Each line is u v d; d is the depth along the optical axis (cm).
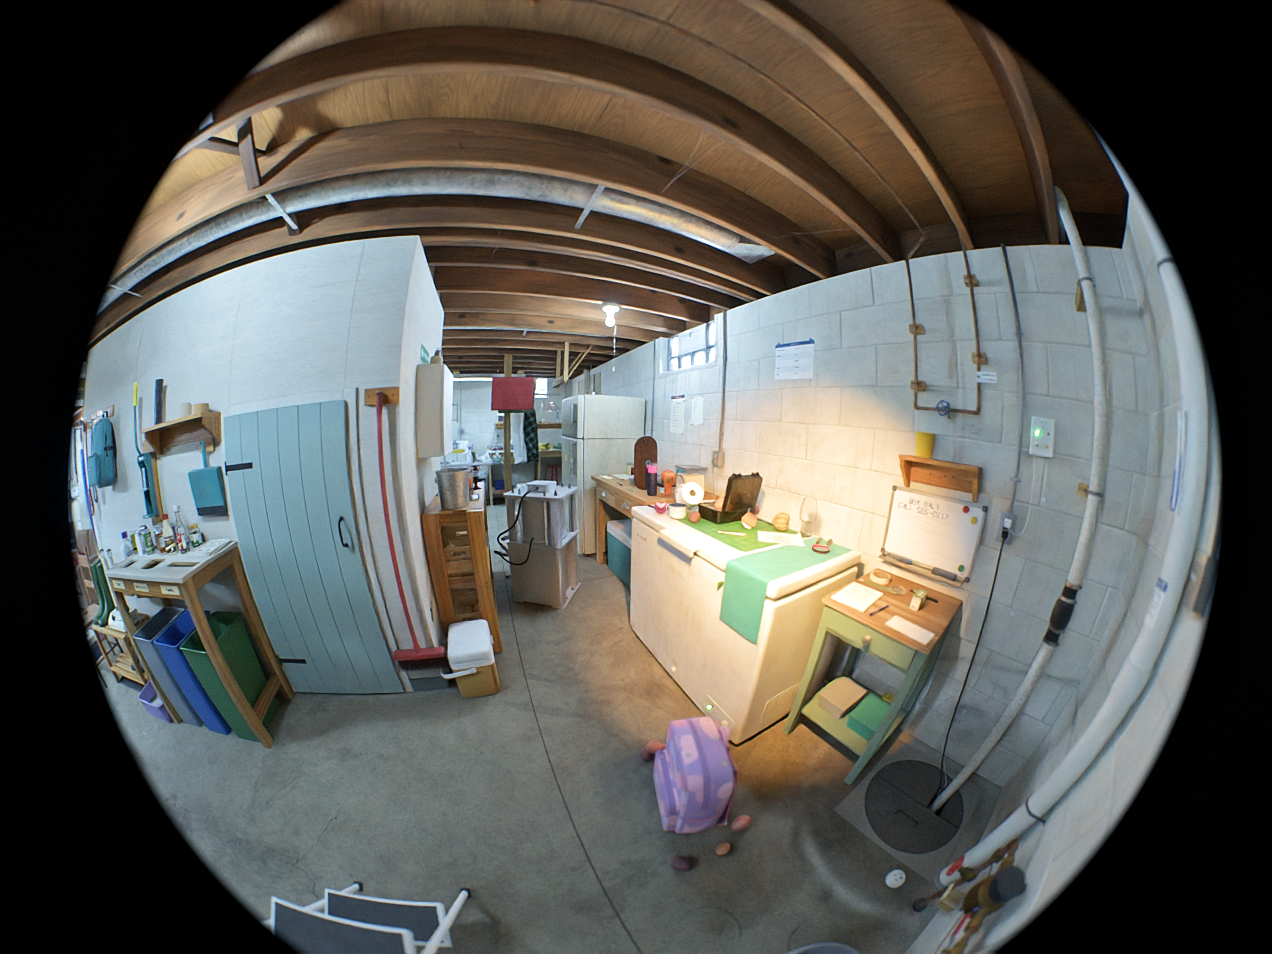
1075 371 42.3
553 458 610.4
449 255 124.4
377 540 113.5
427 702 123.3
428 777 82.9
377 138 40.8
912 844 47.0
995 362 72.8
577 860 63.4
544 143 67.6
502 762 100.8
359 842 41.3
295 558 91.4
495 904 40.2
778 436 183.8
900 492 118.2
